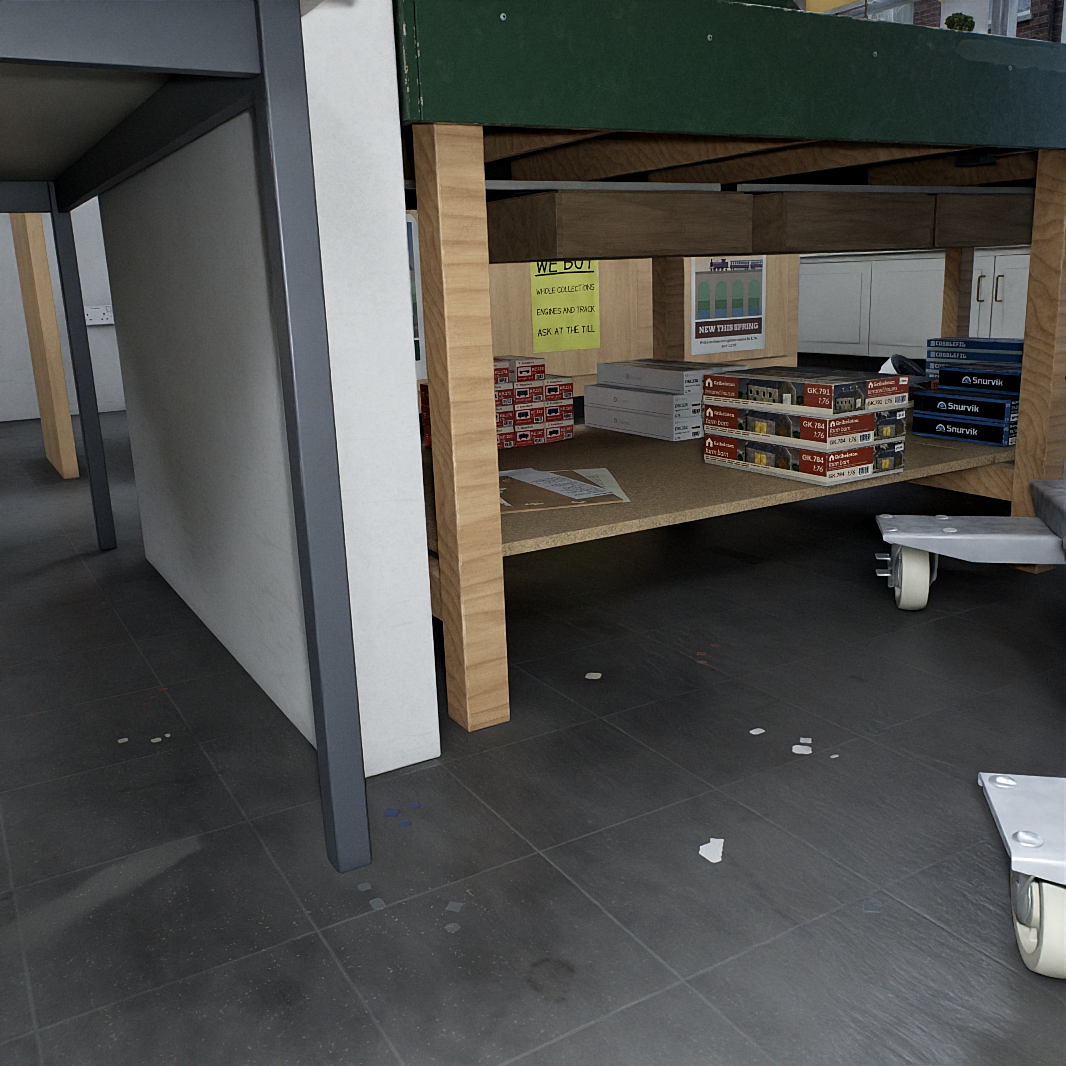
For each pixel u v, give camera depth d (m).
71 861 1.019
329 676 0.931
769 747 1.202
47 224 4.593
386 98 1.029
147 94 1.199
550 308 3.817
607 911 0.905
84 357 2.153
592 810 1.077
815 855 0.979
